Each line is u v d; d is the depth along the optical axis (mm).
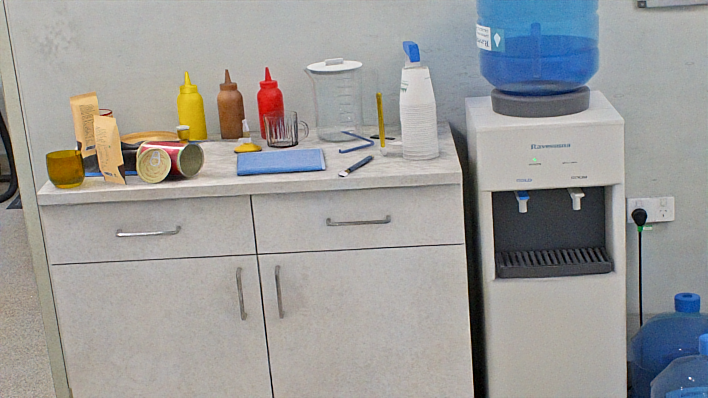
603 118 3126
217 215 3087
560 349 3302
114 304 3165
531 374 3326
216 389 3237
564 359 3311
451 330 3177
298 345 3195
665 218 3577
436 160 3132
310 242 3107
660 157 3549
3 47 3467
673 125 3519
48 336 3741
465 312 3161
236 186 3042
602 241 3328
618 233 3202
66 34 3457
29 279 5012
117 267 3133
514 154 3136
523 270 3220
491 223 3200
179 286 3148
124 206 3083
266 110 3396
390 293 3147
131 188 3051
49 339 3744
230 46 3462
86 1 3428
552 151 3132
